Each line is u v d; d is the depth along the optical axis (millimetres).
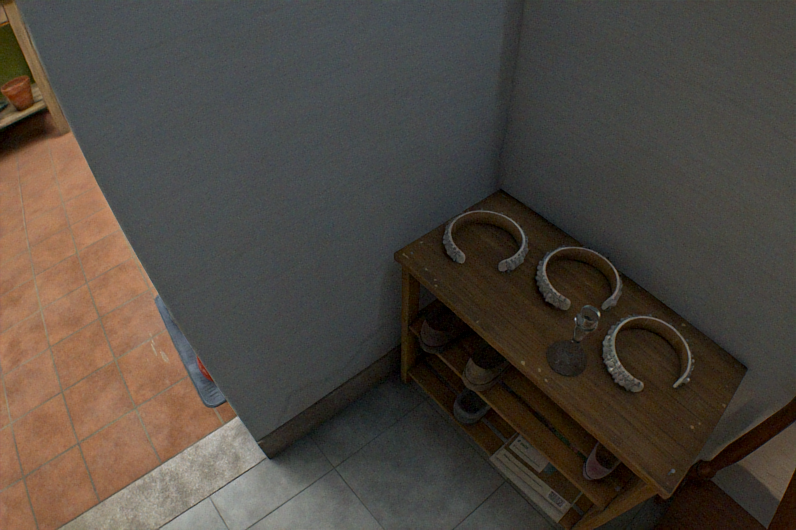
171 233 551
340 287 868
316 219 717
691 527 762
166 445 1097
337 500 1019
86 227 1677
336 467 1075
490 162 957
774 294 600
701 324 745
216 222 591
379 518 990
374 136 692
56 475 1012
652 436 614
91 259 1555
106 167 443
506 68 800
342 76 585
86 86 380
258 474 1058
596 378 686
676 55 564
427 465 1078
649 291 815
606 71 671
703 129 587
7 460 1023
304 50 523
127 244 1605
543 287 796
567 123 788
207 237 595
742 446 688
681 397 653
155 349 1299
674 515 783
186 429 1131
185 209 546
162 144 475
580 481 773
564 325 756
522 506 999
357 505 1011
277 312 787
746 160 553
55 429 1102
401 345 1107
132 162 462
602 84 689
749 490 788
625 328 736
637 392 665
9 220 1728
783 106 474
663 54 579
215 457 1080
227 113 508
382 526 977
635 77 635
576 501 932
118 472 1036
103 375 1230
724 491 803
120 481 1021
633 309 775
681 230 699
